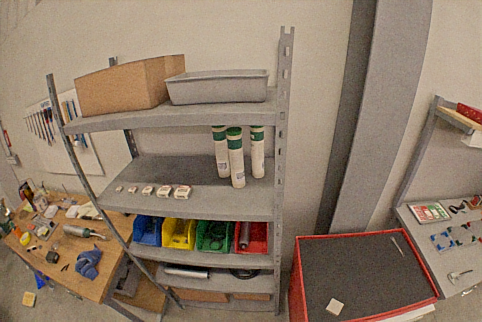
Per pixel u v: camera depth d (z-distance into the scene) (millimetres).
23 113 544
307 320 597
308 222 1322
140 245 808
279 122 468
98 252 674
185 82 452
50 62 479
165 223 836
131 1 488
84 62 573
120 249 754
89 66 595
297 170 1072
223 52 707
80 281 522
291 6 625
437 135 1010
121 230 853
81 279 533
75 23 432
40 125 613
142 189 681
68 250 620
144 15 546
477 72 777
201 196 691
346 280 760
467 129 652
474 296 1307
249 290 1029
